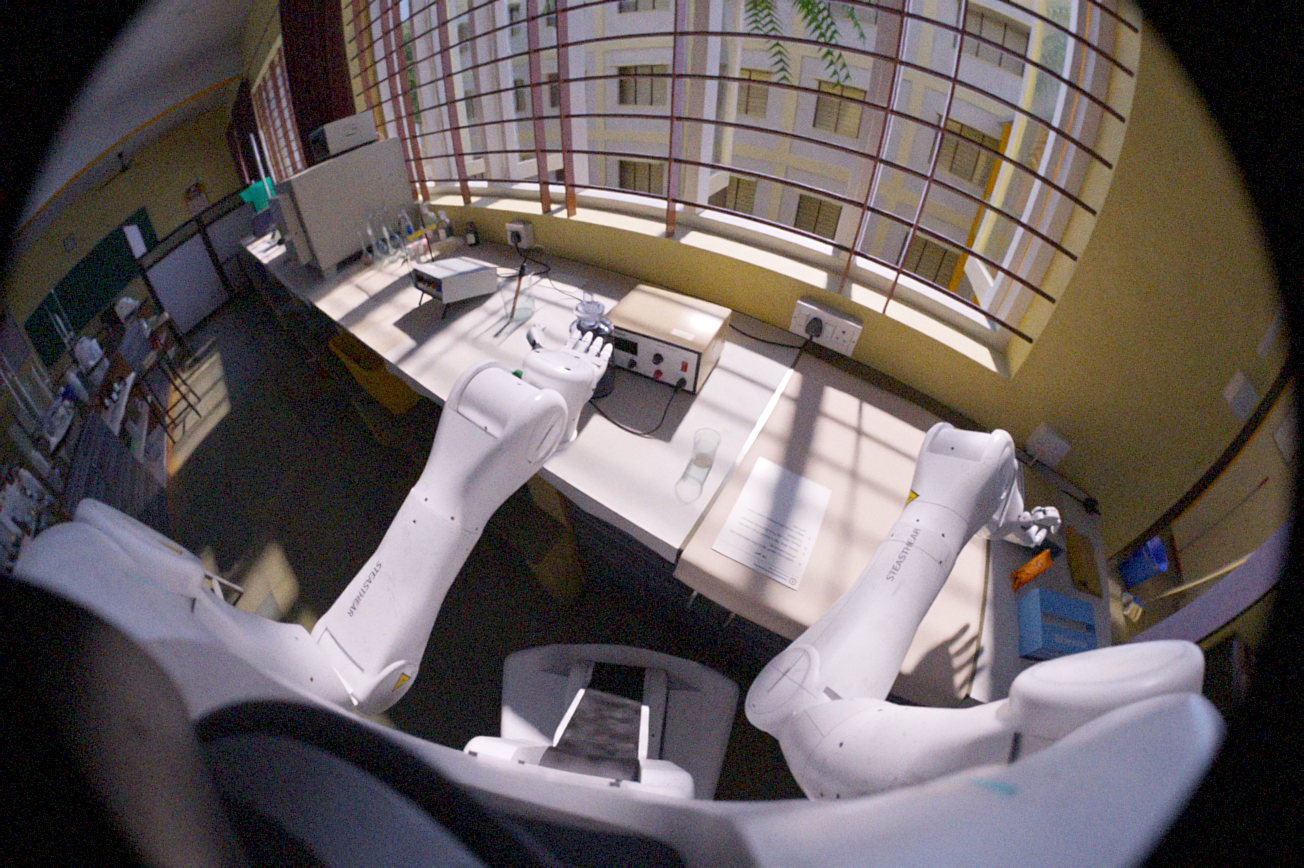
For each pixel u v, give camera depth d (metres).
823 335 0.876
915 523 0.302
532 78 0.828
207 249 2.622
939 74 0.377
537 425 0.329
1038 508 0.333
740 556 0.566
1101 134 0.235
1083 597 0.433
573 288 1.107
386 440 1.650
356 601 0.276
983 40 0.265
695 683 0.756
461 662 1.065
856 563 0.553
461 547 0.320
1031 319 0.599
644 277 1.146
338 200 1.178
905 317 0.789
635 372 0.821
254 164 2.577
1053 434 0.598
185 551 0.119
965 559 0.538
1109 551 0.595
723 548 0.576
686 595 0.783
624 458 0.692
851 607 0.289
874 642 0.255
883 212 0.653
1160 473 0.394
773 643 0.705
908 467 0.681
